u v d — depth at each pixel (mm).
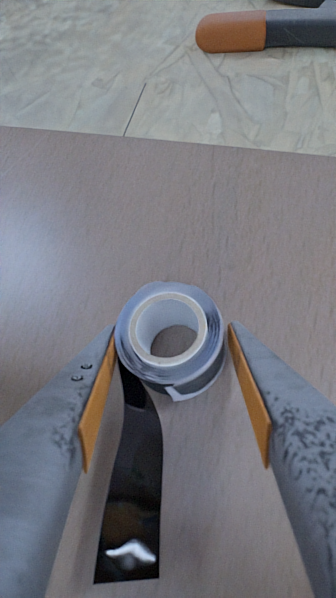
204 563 144
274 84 251
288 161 219
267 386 117
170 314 175
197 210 214
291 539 143
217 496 153
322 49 259
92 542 152
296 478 84
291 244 196
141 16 309
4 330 201
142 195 225
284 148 226
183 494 155
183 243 206
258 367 129
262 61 263
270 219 204
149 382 156
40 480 83
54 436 97
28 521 74
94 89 278
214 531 148
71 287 205
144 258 206
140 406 160
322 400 109
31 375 187
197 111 251
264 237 200
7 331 200
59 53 304
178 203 218
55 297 204
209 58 273
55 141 257
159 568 145
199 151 233
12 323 202
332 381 165
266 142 231
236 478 154
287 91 246
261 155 224
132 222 218
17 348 195
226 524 148
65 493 88
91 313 197
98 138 252
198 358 150
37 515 76
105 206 226
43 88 288
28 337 197
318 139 225
